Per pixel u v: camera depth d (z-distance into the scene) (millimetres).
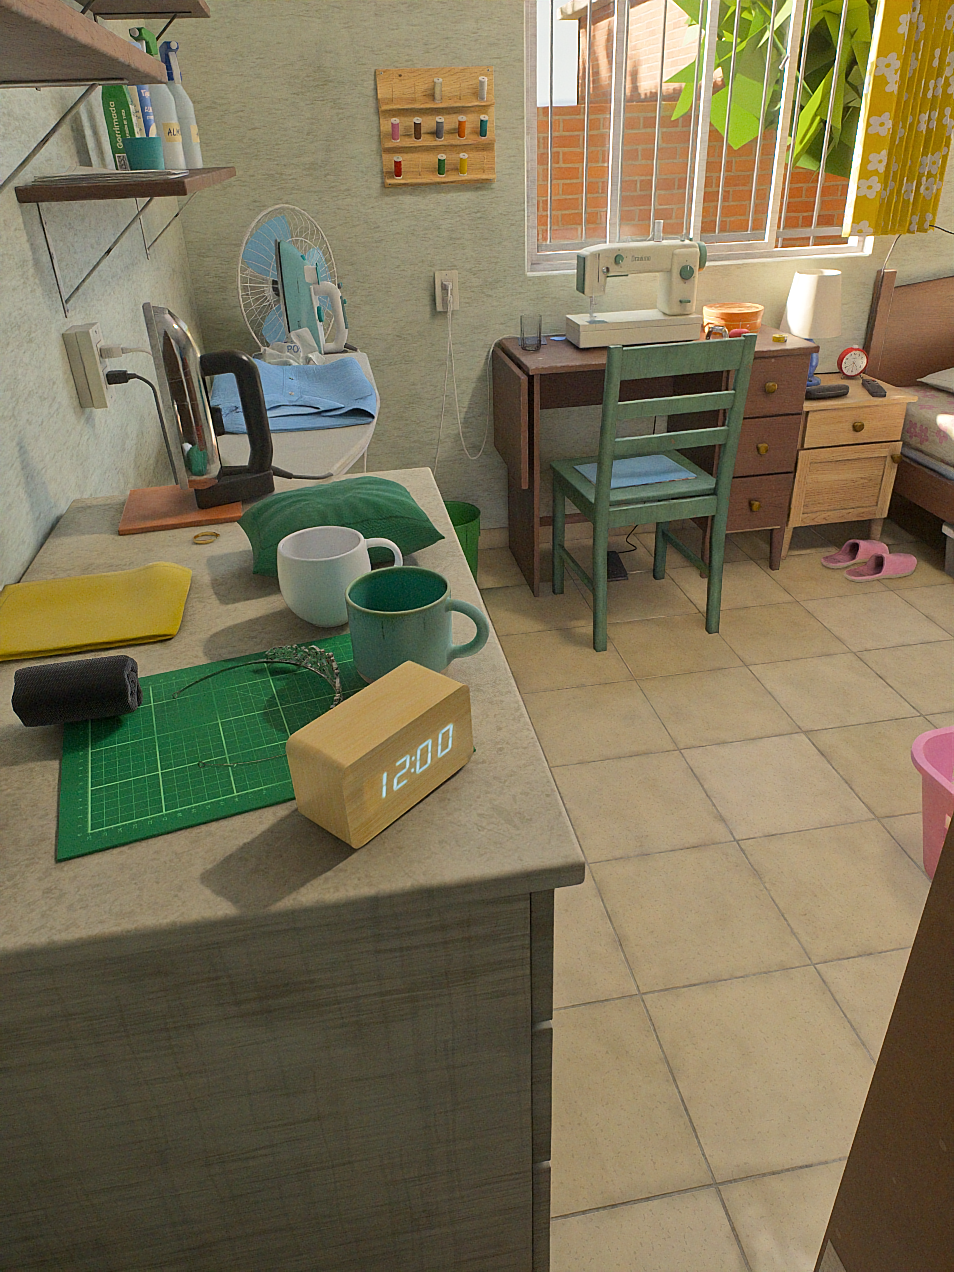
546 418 3061
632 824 1929
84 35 612
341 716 593
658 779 2060
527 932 609
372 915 556
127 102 1450
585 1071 1423
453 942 601
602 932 1670
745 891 1747
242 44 2400
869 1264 974
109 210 1679
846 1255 1023
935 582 2895
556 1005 1533
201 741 692
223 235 2615
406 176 2590
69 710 686
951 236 2998
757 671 2457
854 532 3275
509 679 761
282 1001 600
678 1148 1310
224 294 2693
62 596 906
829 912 1693
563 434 3100
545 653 2583
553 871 565
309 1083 647
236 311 2722
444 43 2479
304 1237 744
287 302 2165
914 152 2755
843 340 3111
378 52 2462
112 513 1148
